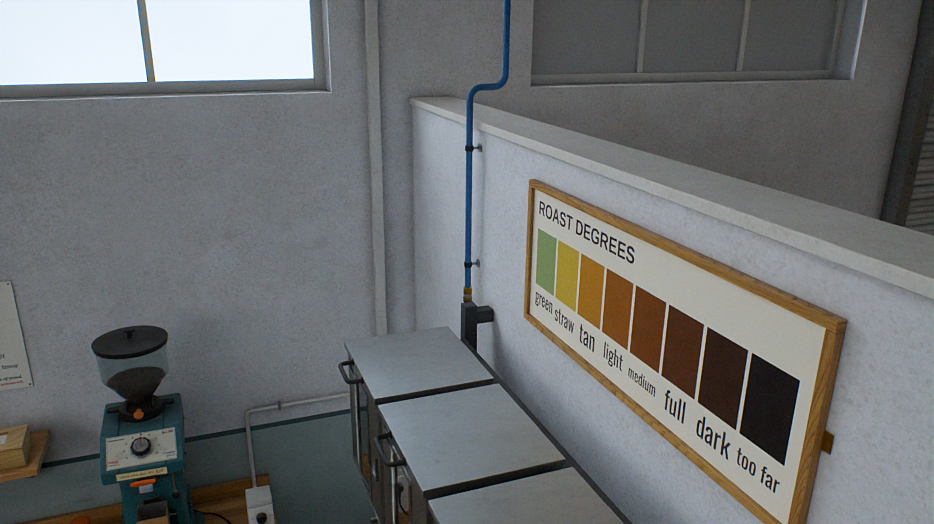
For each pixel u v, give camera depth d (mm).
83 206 2419
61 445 2644
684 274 1272
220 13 2512
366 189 2763
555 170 1702
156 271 2573
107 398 2652
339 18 2530
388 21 2595
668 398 1359
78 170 2379
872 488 960
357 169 2725
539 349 1897
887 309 909
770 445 1118
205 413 2810
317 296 2827
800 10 3410
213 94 2485
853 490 990
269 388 2876
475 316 2145
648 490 1478
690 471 1337
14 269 2402
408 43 2646
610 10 3051
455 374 1840
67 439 2645
